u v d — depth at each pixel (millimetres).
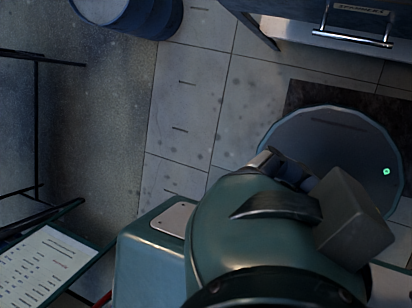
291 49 1061
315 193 92
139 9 913
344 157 839
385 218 837
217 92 1184
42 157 1583
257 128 1162
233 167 1229
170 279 169
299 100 1086
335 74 1031
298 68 1067
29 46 1453
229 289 55
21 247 1211
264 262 65
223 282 58
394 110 992
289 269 61
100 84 1361
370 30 435
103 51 1319
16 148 1635
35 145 1358
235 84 1154
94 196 1517
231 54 1141
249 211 78
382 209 834
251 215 78
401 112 986
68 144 1502
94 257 1231
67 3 1329
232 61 1139
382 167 812
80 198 1530
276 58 1084
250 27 717
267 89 1118
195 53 1181
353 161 833
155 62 1247
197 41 1168
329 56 1025
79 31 1339
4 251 1175
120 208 1476
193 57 1187
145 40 1240
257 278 56
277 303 50
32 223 1473
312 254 67
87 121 1431
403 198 1041
